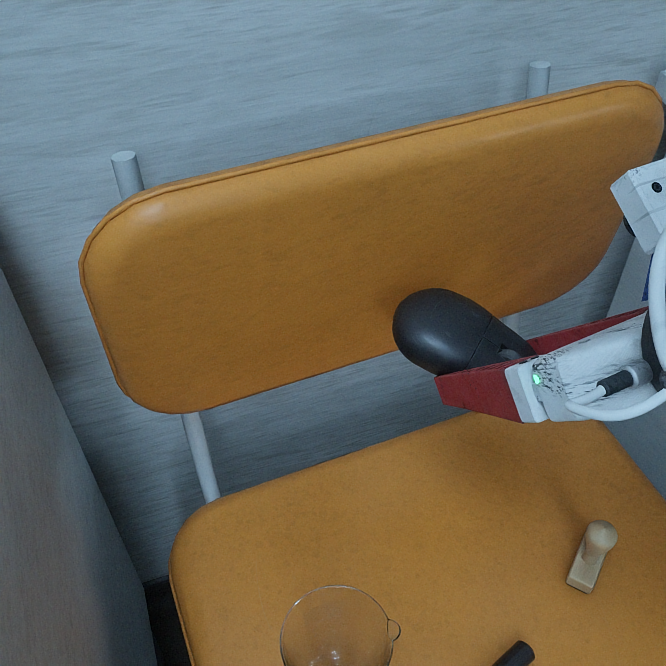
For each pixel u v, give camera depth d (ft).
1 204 1.939
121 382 1.874
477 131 1.632
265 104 1.987
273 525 2.283
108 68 1.786
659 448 2.821
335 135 2.127
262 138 2.056
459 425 2.538
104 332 1.692
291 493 2.362
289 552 2.219
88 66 1.767
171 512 3.173
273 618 2.087
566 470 2.407
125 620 2.573
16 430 1.673
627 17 2.174
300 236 1.629
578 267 2.206
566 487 2.365
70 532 1.996
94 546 2.323
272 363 1.979
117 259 1.493
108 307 1.593
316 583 2.153
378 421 3.207
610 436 2.511
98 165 1.952
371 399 3.078
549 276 2.175
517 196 1.812
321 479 2.397
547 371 1.183
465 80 2.142
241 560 2.206
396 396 3.121
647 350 1.095
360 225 1.676
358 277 1.821
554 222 1.959
